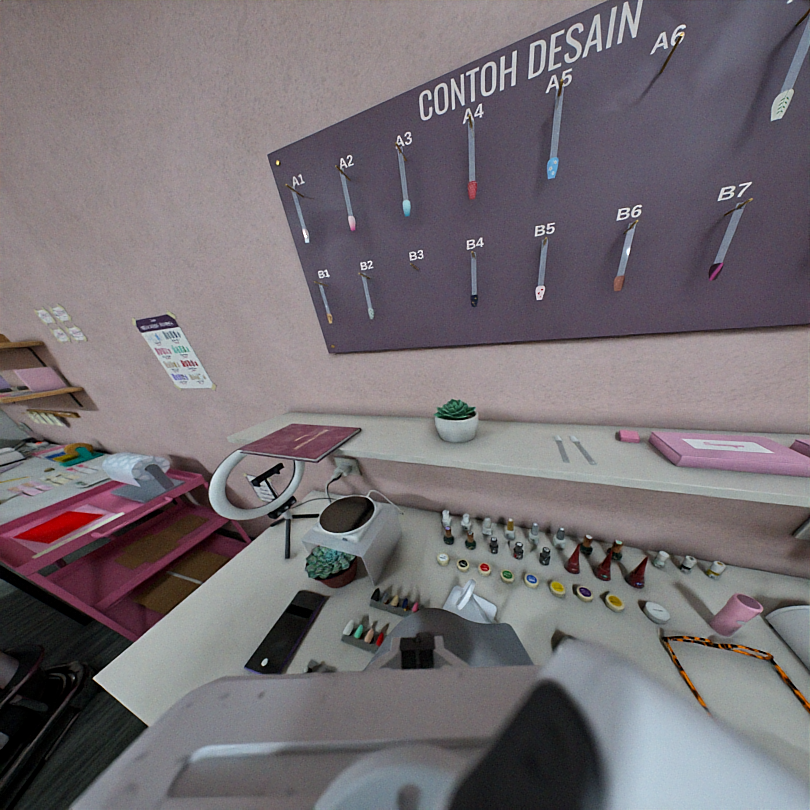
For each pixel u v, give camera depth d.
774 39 0.242
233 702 0.101
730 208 0.302
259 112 0.415
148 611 1.118
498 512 0.709
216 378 0.813
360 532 0.555
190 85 0.427
